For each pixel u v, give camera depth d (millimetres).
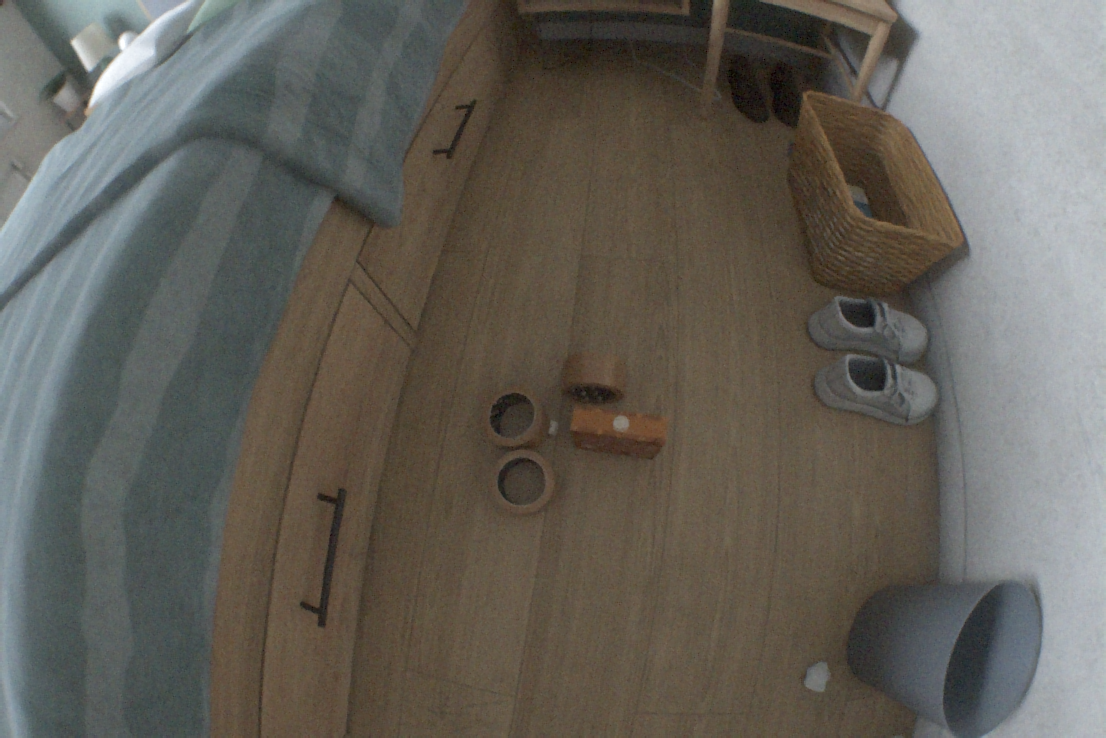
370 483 648
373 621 604
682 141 938
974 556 405
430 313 823
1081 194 215
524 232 871
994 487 398
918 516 536
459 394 748
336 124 414
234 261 338
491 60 953
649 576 591
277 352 423
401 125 536
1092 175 186
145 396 250
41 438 172
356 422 602
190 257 287
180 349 285
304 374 475
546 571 615
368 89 448
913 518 537
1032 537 290
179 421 283
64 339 213
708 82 849
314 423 500
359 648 585
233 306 341
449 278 850
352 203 490
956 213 517
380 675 563
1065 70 171
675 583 580
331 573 465
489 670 557
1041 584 246
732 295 756
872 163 811
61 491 170
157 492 254
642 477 654
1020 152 318
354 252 554
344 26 386
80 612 156
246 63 303
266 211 370
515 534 644
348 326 563
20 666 95
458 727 517
